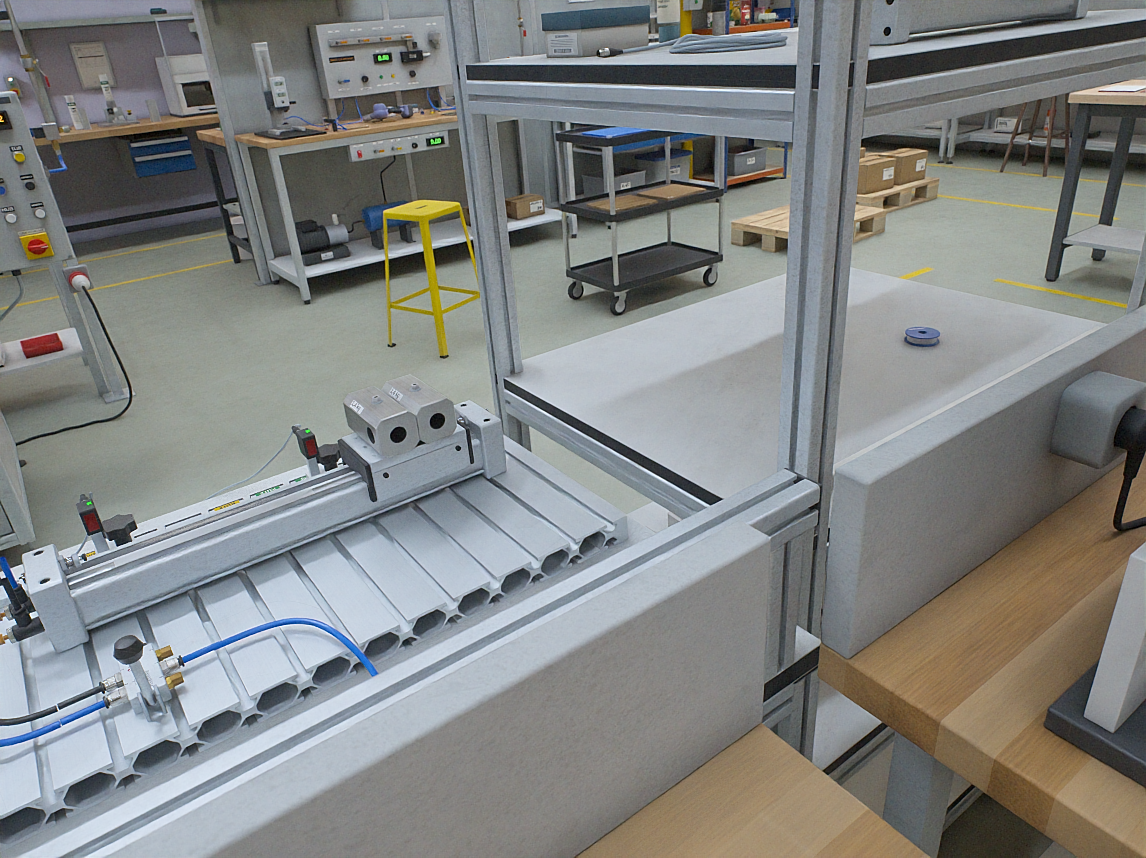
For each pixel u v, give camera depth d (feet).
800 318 2.392
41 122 20.589
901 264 15.021
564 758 1.580
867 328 4.307
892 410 3.446
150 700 2.215
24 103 20.264
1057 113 22.634
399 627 2.527
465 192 18.835
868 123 2.144
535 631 1.536
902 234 16.855
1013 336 4.071
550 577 2.850
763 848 1.707
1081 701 1.912
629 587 1.633
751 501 2.139
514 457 3.449
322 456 3.248
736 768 1.891
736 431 3.376
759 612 1.824
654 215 19.999
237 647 2.479
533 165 19.658
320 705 1.583
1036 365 2.436
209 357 13.174
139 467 9.880
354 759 1.295
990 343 4.012
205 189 23.313
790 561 2.203
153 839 1.190
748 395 3.676
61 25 19.505
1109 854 1.703
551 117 3.027
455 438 3.103
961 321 4.301
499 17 17.924
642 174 19.748
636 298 14.335
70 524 8.795
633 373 3.991
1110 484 2.832
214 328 14.497
